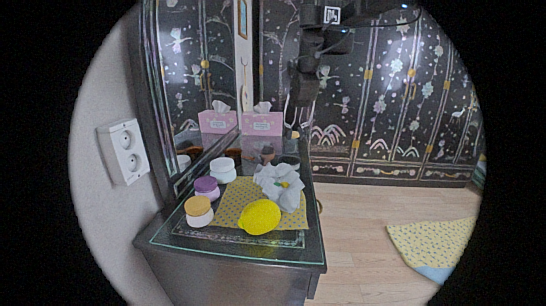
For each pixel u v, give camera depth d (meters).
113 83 0.311
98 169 0.295
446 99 1.416
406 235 1.237
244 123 1.035
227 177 0.576
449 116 1.472
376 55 1.350
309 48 0.316
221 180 0.572
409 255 1.069
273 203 0.403
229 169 0.576
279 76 1.488
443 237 1.184
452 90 1.376
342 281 0.963
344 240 1.236
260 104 1.023
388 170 1.750
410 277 0.948
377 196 1.708
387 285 0.921
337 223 1.387
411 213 1.474
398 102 1.481
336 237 1.261
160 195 0.484
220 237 0.396
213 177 0.519
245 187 0.569
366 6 0.249
